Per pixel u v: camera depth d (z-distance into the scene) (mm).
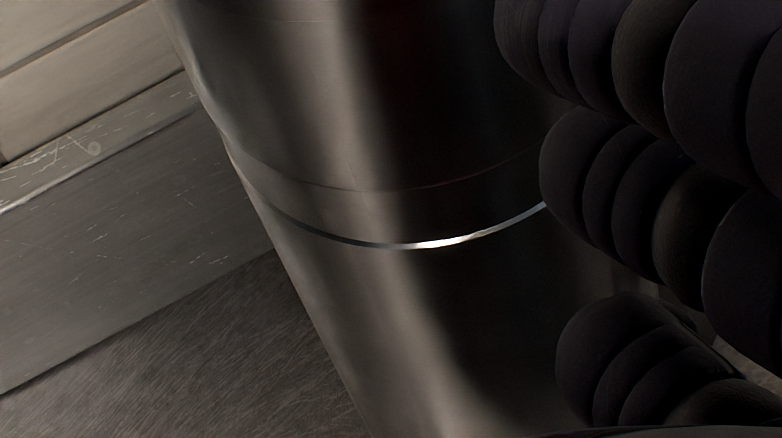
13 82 455
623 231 141
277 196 315
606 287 355
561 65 130
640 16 120
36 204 455
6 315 488
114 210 474
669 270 135
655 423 141
